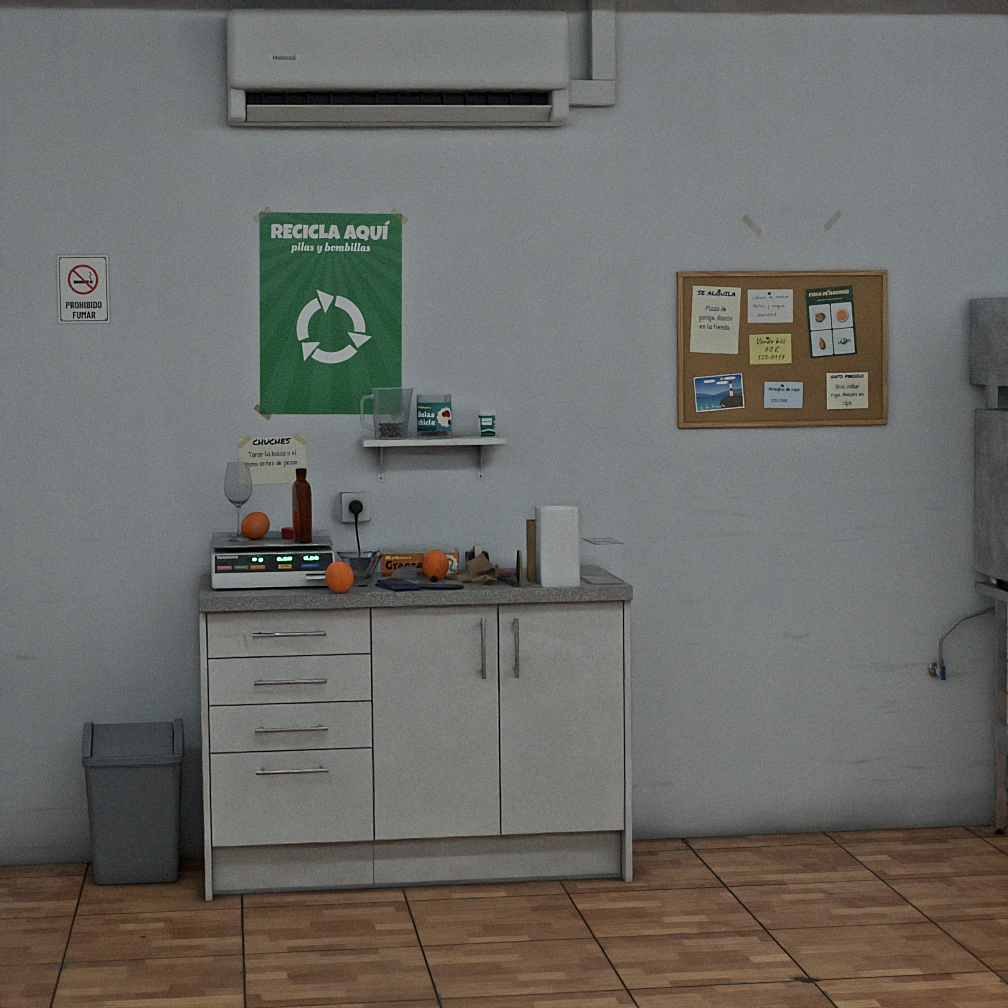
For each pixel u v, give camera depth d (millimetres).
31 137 6289
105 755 6177
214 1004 5076
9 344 6326
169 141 6339
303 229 6406
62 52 6282
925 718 6763
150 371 6383
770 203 6578
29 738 6420
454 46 6194
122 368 6372
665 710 6656
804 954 5426
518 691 6077
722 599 6652
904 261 6644
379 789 6048
